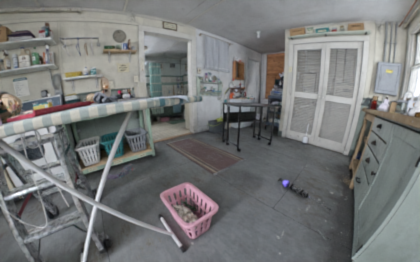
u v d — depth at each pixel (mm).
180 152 2191
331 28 1612
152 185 1381
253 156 2057
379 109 694
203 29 2509
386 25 994
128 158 1793
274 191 1286
